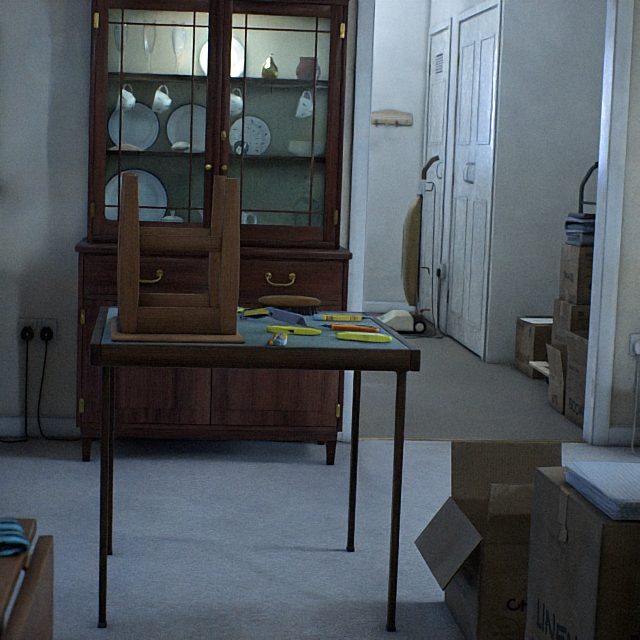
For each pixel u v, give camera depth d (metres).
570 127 7.693
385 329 3.586
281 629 3.325
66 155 5.298
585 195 7.747
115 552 3.908
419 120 9.962
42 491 4.565
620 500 2.488
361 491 4.726
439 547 3.358
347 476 4.940
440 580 3.207
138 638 3.227
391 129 9.951
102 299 4.932
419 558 3.958
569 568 2.646
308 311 3.835
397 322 8.949
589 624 2.518
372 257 10.050
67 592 3.540
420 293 9.053
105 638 3.218
